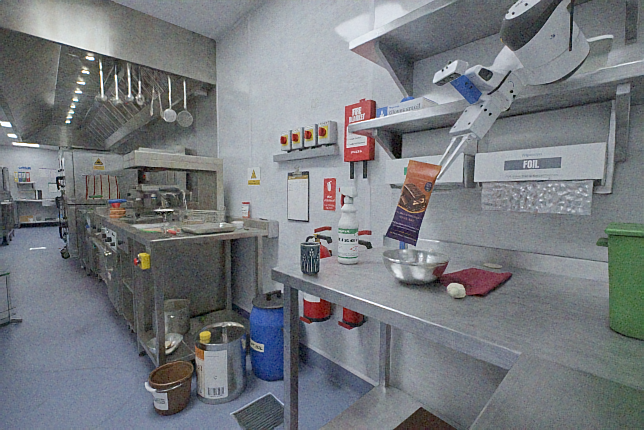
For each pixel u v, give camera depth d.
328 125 1.665
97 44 2.170
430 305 0.691
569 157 0.775
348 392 1.712
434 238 1.307
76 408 1.568
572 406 0.347
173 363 1.683
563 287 0.836
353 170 1.593
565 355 0.479
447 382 1.296
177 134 3.665
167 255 2.214
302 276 0.925
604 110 0.803
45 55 3.014
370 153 1.494
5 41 2.293
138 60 2.354
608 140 0.804
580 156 0.759
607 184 0.809
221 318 2.337
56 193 10.076
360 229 1.612
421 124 1.094
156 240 1.610
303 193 1.934
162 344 1.692
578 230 0.953
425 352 1.365
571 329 0.573
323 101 1.772
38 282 3.740
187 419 1.499
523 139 0.941
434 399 1.344
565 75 0.577
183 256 2.295
